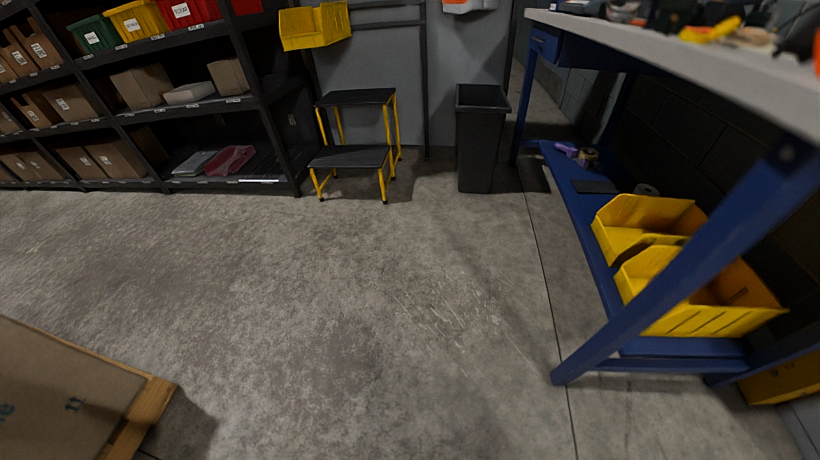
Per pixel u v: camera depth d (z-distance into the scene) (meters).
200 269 1.200
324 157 1.415
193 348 0.906
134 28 0.960
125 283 1.147
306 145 1.836
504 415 0.724
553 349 0.855
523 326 0.928
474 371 0.828
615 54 0.809
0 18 0.909
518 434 0.683
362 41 1.369
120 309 1.035
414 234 1.300
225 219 1.475
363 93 1.429
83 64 1.074
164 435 0.687
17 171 1.900
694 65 0.280
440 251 1.213
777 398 0.568
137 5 0.889
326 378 0.832
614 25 0.458
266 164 1.680
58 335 0.932
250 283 1.129
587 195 1.141
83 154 1.615
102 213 1.637
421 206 1.450
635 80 1.191
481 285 1.069
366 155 1.397
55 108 1.319
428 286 1.082
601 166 1.315
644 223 0.942
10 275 1.215
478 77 1.429
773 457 0.527
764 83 0.197
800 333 0.461
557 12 0.833
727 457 0.554
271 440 0.694
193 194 1.709
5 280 1.186
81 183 1.828
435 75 1.458
